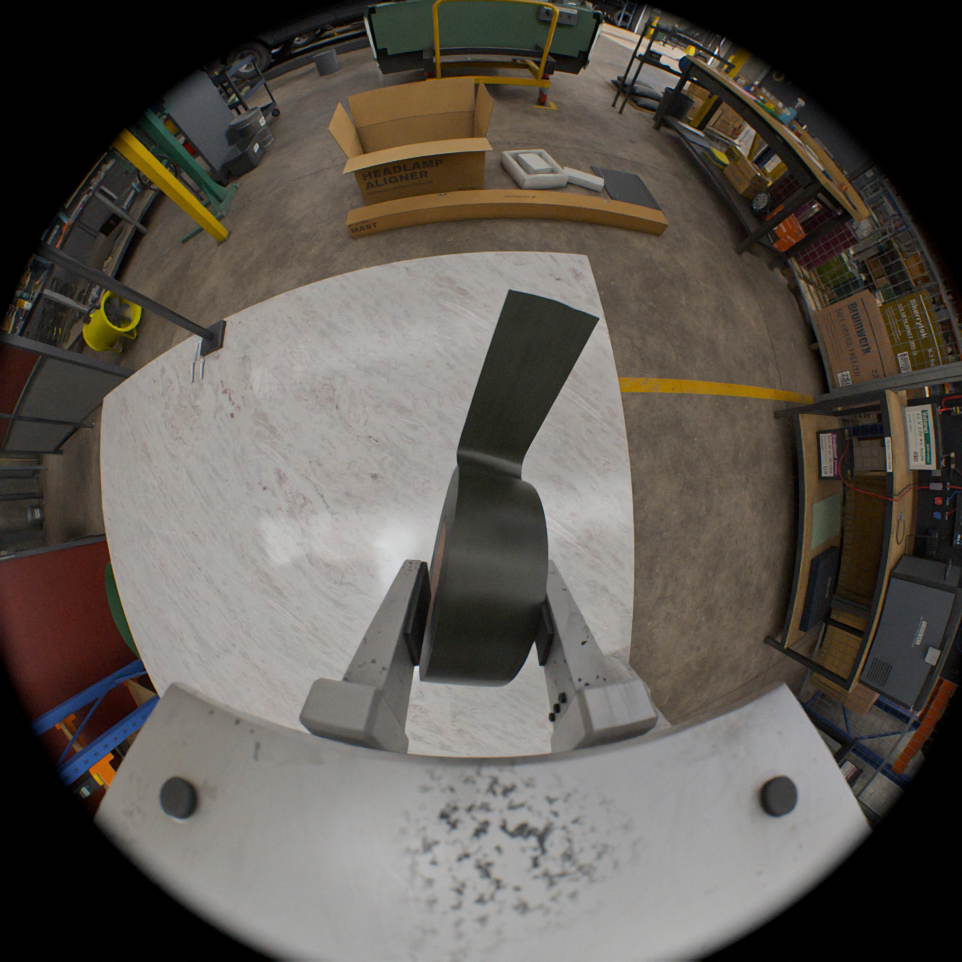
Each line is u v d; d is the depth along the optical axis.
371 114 0.583
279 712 0.387
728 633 1.232
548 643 0.072
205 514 0.363
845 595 1.092
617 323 1.113
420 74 0.880
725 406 1.159
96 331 0.609
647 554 1.171
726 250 1.117
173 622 0.366
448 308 0.368
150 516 0.353
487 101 0.521
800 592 1.046
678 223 1.095
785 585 1.248
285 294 0.351
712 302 1.129
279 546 0.373
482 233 1.061
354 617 0.384
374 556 0.381
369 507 0.377
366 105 0.522
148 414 0.342
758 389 1.167
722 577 1.205
